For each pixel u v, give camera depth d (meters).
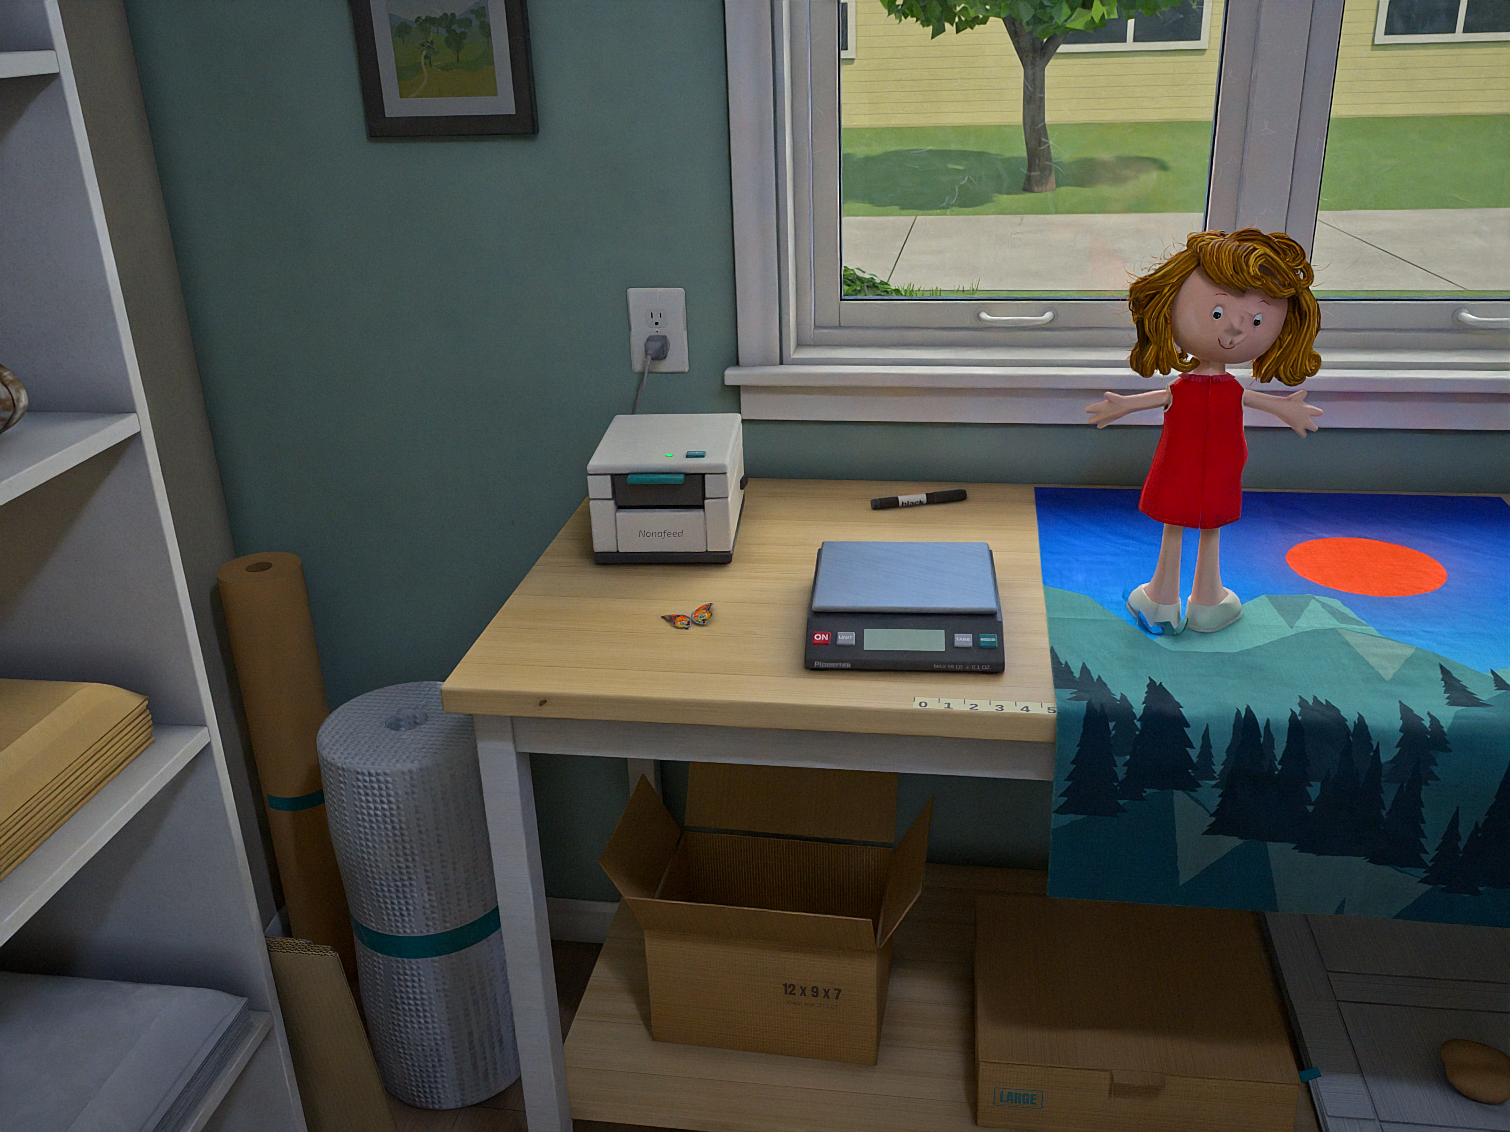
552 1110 1.699
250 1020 1.548
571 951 2.376
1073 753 1.330
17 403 1.148
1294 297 1.355
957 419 1.910
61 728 1.252
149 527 1.322
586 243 1.904
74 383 1.271
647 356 1.886
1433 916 1.341
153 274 1.955
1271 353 1.372
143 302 1.934
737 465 1.786
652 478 1.640
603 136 1.841
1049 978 1.788
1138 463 1.909
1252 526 1.761
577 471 2.047
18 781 1.190
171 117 1.923
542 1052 1.662
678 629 1.538
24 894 1.150
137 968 1.566
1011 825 2.180
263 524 2.169
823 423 1.957
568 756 2.258
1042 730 1.338
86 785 1.278
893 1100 1.747
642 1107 1.750
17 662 1.414
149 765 1.339
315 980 1.566
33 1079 1.318
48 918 1.556
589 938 2.393
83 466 1.306
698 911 1.687
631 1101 1.760
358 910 1.932
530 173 1.876
